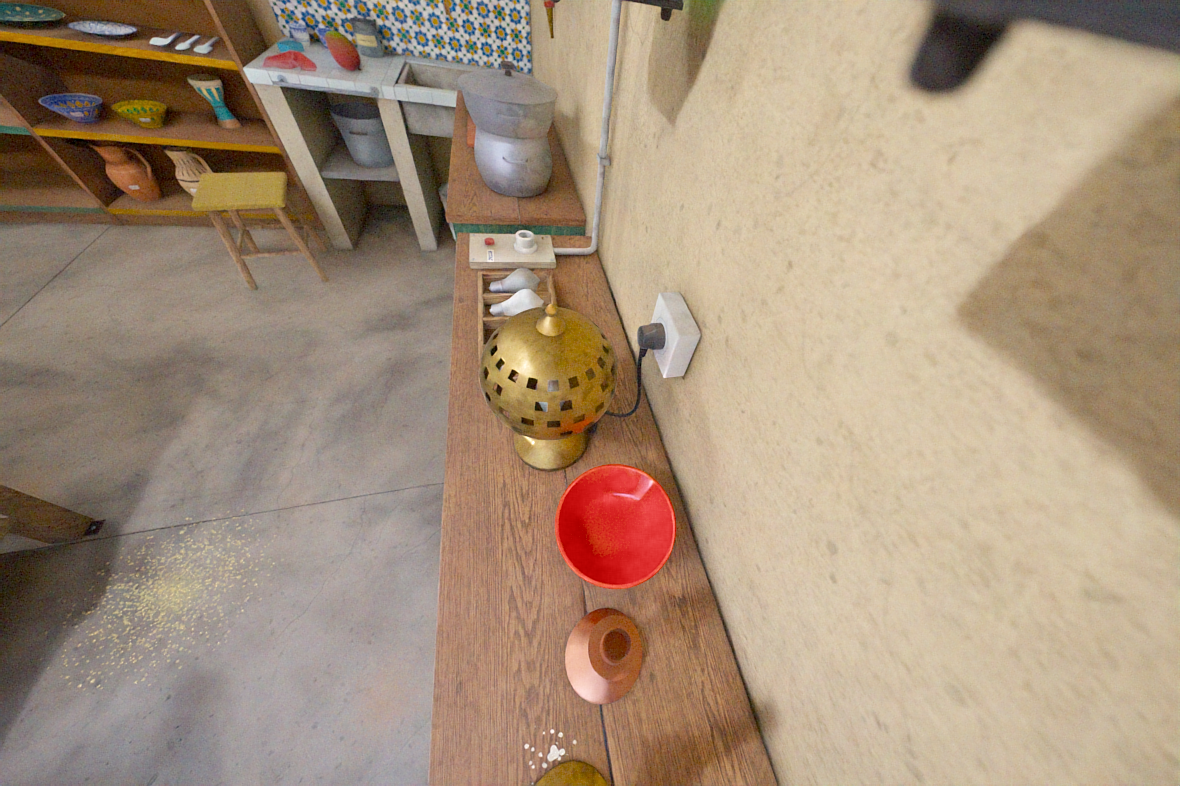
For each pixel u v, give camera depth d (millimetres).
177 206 1981
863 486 260
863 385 253
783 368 328
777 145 310
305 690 1001
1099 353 148
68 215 1873
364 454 1428
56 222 1881
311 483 1329
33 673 935
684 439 552
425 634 1120
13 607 1001
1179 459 132
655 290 609
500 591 454
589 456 591
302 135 1722
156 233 1964
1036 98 159
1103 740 158
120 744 889
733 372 407
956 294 194
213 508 1227
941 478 210
